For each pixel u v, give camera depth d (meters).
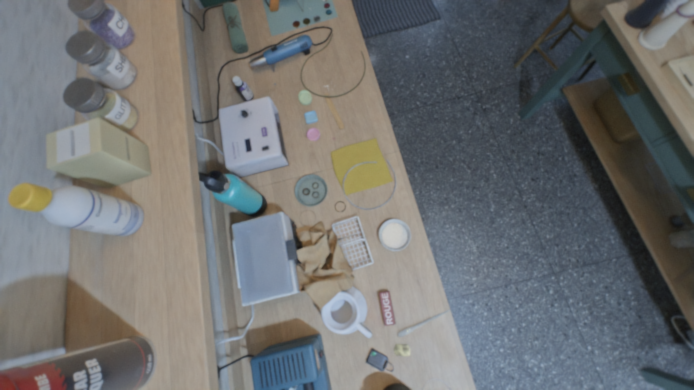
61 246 0.407
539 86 1.897
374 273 0.815
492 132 1.836
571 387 1.437
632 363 1.444
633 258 1.572
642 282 1.537
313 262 0.755
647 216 1.419
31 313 0.353
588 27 1.419
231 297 0.811
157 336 0.369
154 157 0.441
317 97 0.988
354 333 0.777
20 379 0.233
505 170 1.762
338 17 1.075
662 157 1.093
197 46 1.022
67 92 0.394
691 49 1.054
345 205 0.873
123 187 0.432
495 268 1.615
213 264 0.791
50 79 0.455
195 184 0.436
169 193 0.423
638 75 1.103
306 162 0.925
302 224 0.871
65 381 0.258
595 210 1.656
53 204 0.308
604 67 1.228
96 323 0.380
